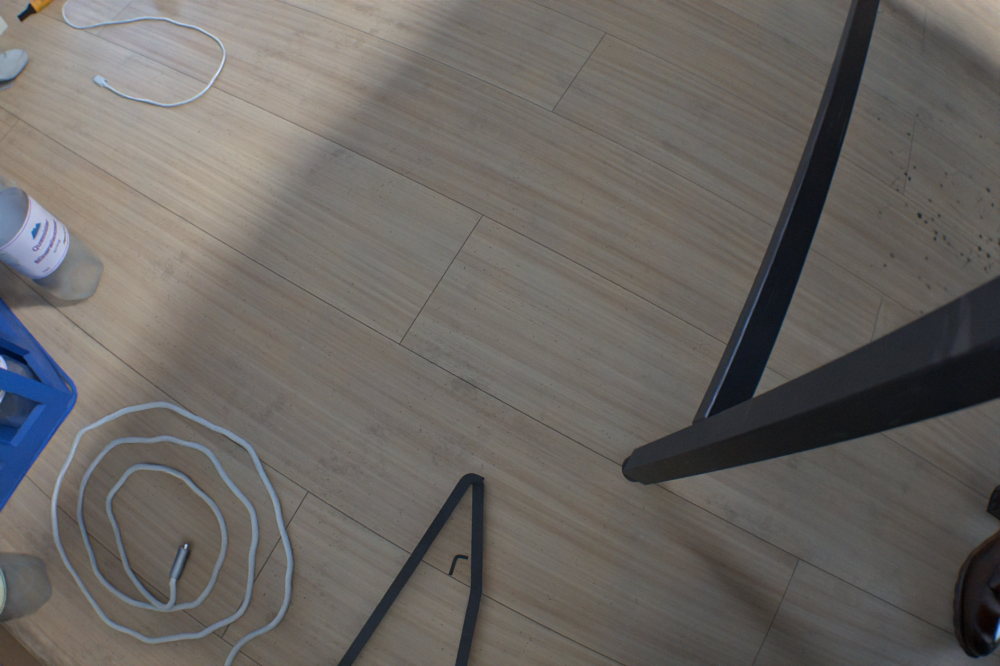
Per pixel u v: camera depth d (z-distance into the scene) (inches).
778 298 18.27
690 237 28.41
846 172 30.52
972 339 6.34
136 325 25.54
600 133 30.15
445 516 23.45
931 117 32.79
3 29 31.78
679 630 22.49
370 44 31.52
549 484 24.30
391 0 32.81
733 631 22.51
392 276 26.94
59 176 28.01
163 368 24.97
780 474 24.81
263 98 30.00
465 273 27.16
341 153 28.99
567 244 27.90
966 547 23.83
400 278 26.93
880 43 34.75
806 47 33.73
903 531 24.07
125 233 27.05
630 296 27.21
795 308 27.50
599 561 23.35
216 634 21.45
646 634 22.41
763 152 30.49
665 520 24.00
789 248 18.91
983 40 36.71
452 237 27.72
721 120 31.01
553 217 28.34
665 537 23.76
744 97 31.74
